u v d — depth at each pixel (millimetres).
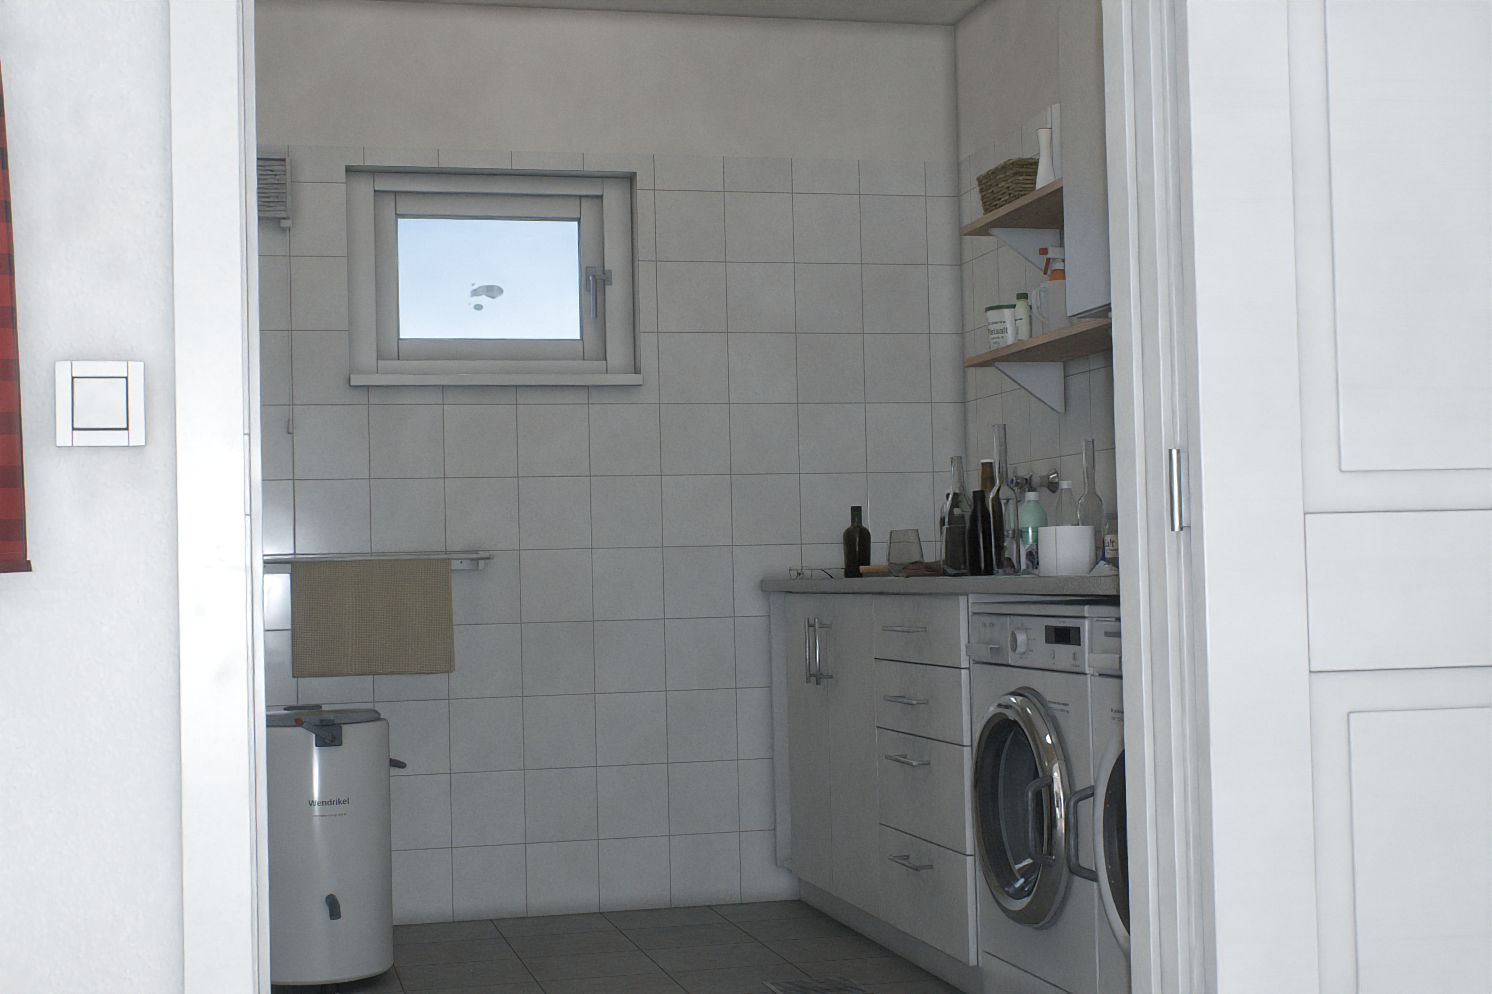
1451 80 2245
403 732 5495
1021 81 5444
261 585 2060
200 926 1978
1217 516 2183
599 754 5620
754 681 5734
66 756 1967
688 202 5738
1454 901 2212
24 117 1979
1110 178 2349
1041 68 5308
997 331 5146
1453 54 2247
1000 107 5596
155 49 2011
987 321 5185
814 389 5807
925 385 5888
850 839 5008
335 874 4574
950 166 5931
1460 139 2245
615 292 5765
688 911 5581
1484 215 2246
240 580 1999
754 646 5737
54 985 1957
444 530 5541
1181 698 2247
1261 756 2181
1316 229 2221
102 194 1994
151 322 2001
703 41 5766
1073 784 3728
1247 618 2184
